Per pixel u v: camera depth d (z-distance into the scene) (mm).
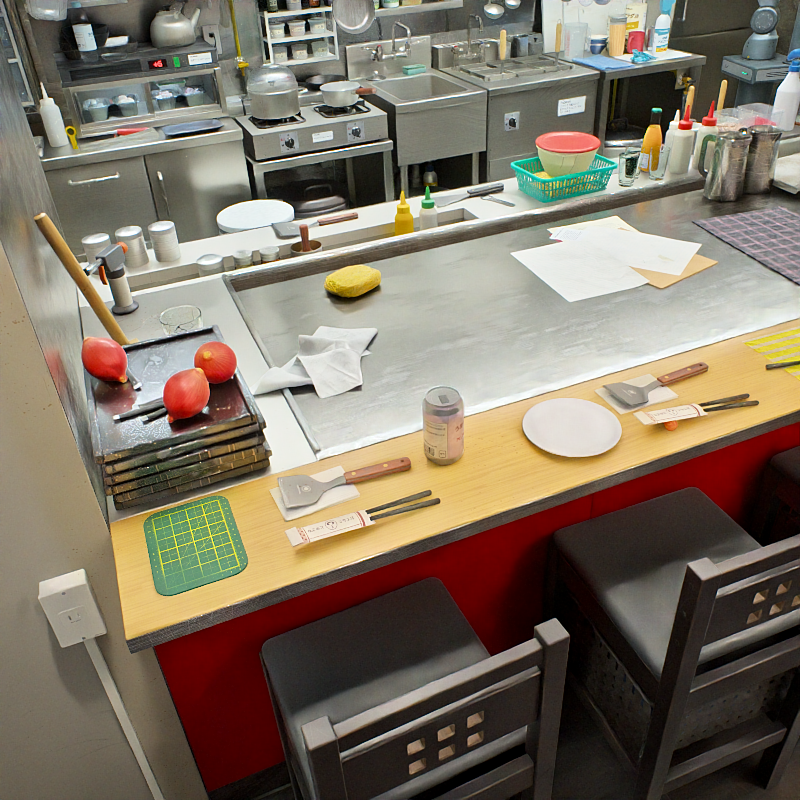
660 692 1265
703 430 1276
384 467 1215
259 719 1520
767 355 1456
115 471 1137
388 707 949
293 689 1266
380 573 1437
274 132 3139
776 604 1233
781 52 4167
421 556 1458
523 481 1193
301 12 3379
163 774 1491
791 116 2389
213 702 1440
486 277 1813
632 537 1506
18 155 1367
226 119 3218
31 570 1130
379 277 1793
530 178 2369
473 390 1418
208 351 1223
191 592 1039
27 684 1239
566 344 1538
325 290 1800
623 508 1586
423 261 1907
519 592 1646
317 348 1537
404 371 1485
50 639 1210
